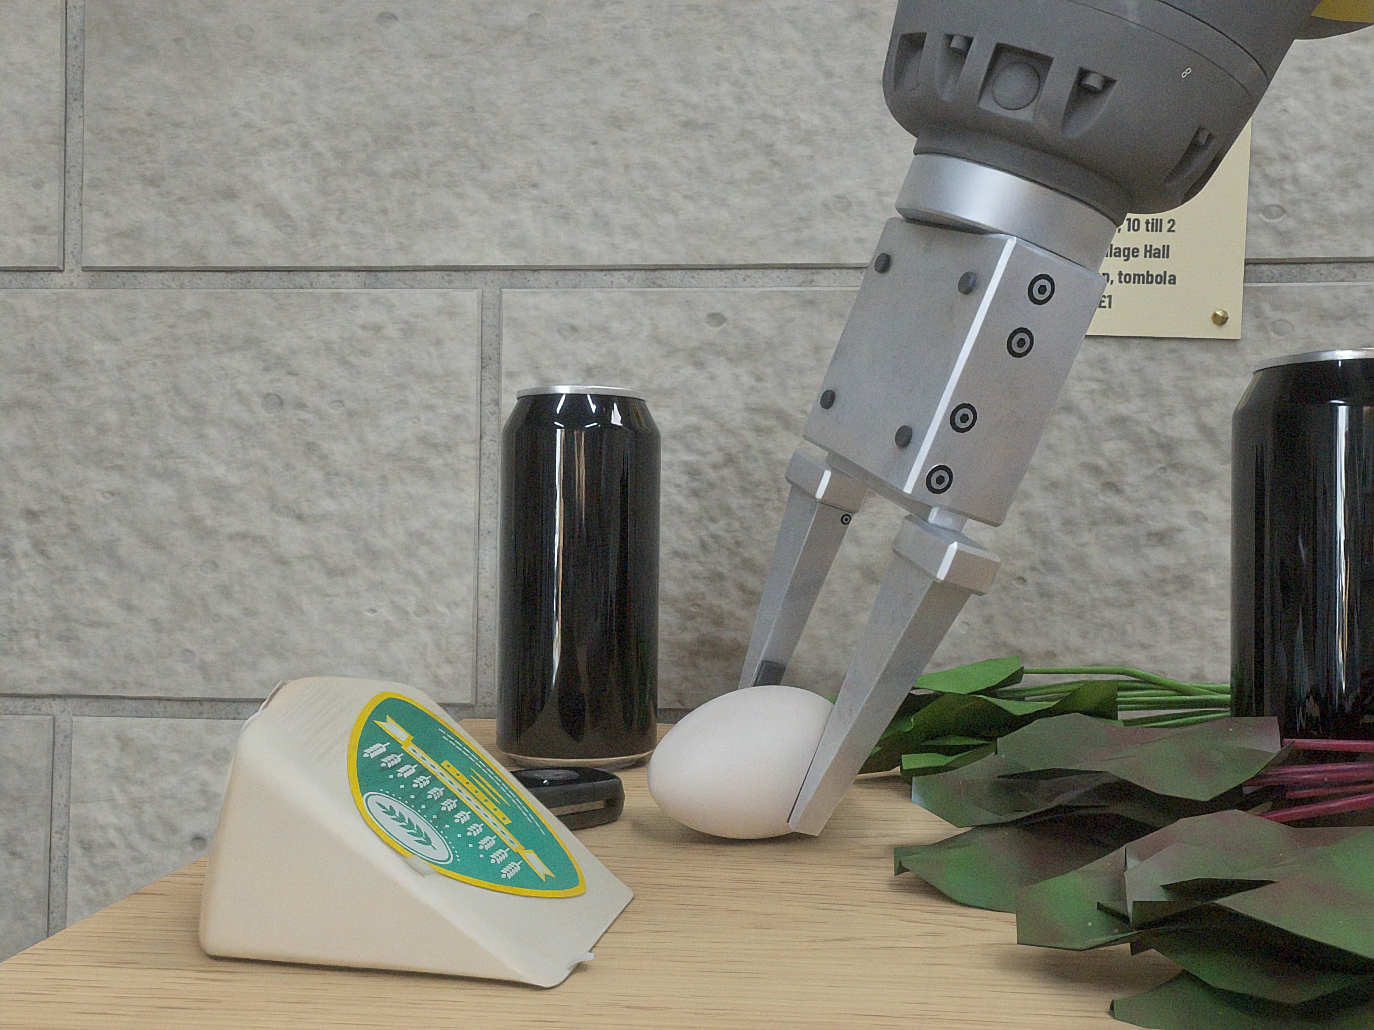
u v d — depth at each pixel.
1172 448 0.625
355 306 0.665
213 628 0.669
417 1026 0.243
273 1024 0.243
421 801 0.295
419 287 0.665
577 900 0.304
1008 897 0.326
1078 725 0.374
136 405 0.675
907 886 0.344
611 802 0.415
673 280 0.652
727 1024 0.245
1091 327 0.627
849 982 0.269
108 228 0.678
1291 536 0.390
